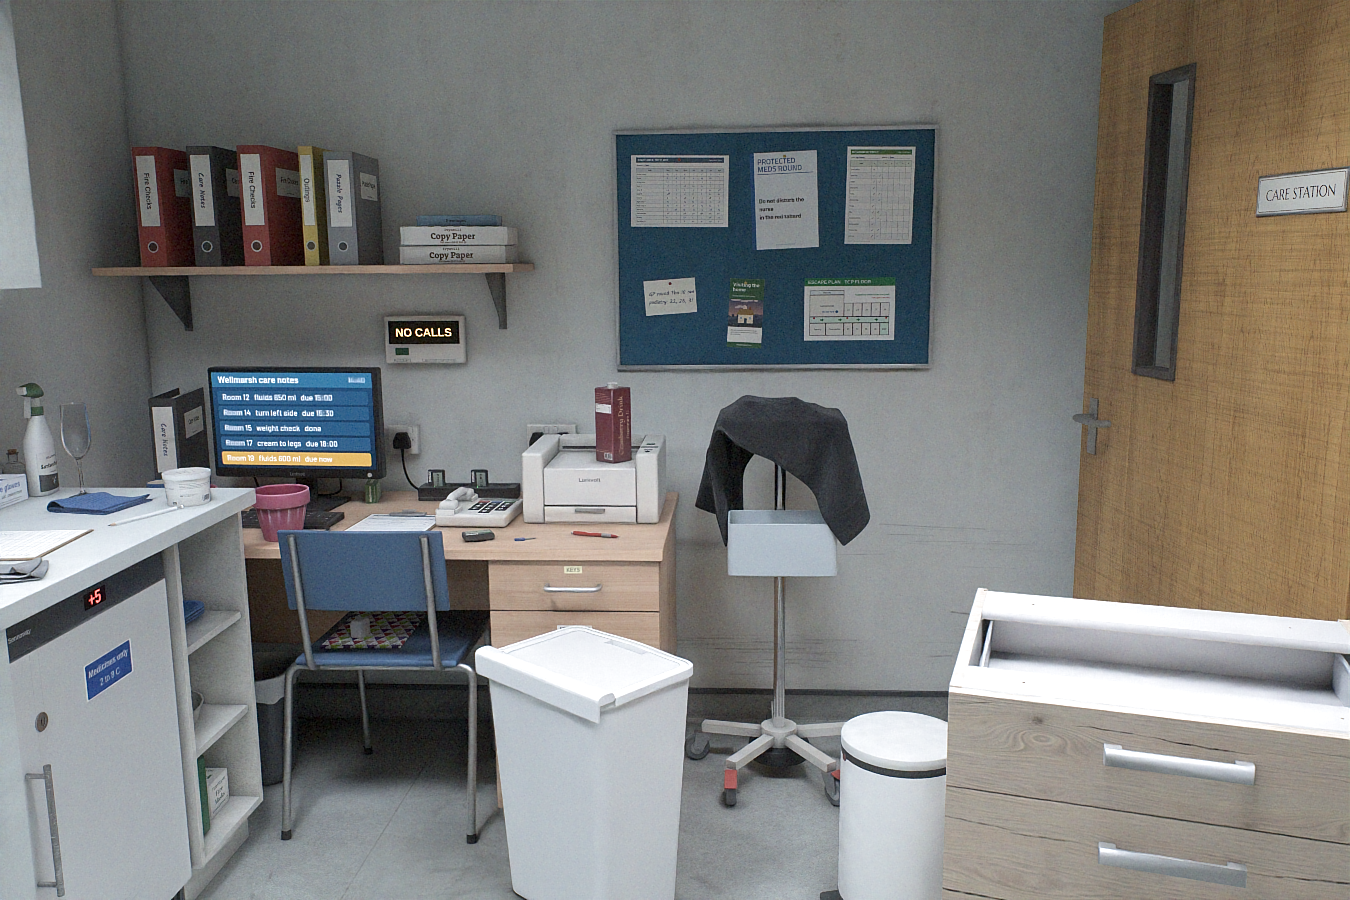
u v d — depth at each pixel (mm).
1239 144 2317
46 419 2879
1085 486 3025
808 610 3386
